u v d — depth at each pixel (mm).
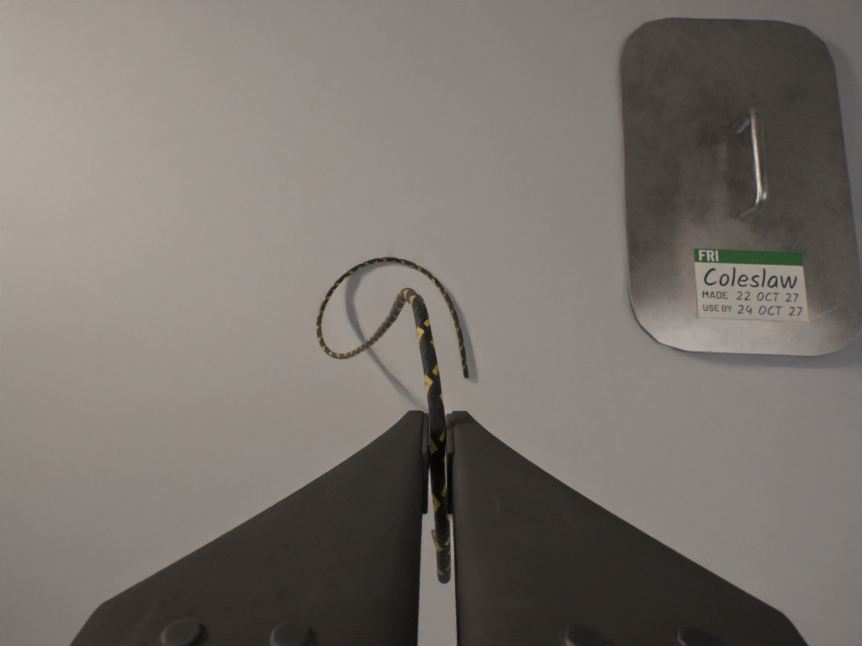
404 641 70
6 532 399
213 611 71
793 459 405
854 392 414
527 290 432
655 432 409
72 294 435
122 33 483
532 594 74
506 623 70
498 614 71
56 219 448
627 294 431
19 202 451
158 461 408
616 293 431
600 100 465
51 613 388
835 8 481
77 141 462
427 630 384
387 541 86
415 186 451
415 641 80
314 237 443
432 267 437
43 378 422
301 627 68
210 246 442
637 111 453
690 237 427
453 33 480
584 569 79
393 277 435
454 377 419
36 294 435
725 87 453
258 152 458
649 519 397
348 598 73
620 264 436
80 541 398
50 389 420
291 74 473
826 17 480
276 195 450
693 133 445
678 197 434
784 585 387
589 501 96
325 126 463
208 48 479
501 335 425
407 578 80
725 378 417
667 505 399
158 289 435
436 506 132
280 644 66
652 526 396
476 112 464
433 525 398
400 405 415
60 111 468
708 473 403
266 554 82
